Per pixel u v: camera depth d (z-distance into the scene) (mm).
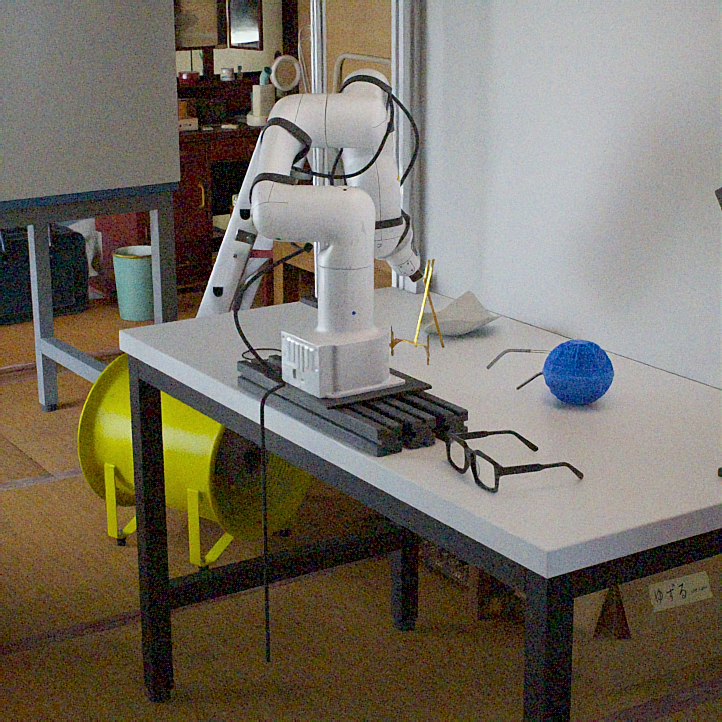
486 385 2443
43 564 3556
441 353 2615
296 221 2218
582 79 2567
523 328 2762
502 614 3291
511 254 2798
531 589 1881
